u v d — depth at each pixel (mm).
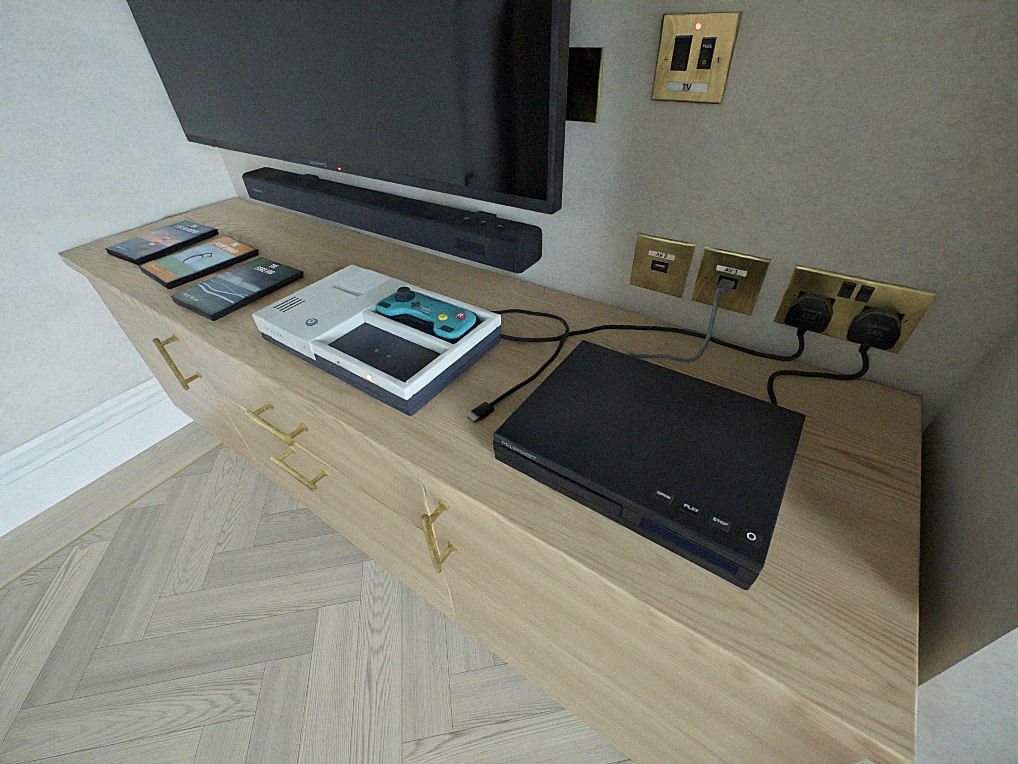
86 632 963
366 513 803
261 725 824
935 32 420
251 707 846
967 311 516
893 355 582
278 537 1118
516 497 478
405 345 641
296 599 998
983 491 419
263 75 764
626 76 586
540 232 743
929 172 473
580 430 485
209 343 729
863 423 537
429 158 654
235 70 799
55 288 1088
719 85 530
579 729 799
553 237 784
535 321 737
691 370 625
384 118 662
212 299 812
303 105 747
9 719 847
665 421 490
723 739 482
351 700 848
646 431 480
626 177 656
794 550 420
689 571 409
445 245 798
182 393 1197
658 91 569
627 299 766
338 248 997
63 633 963
